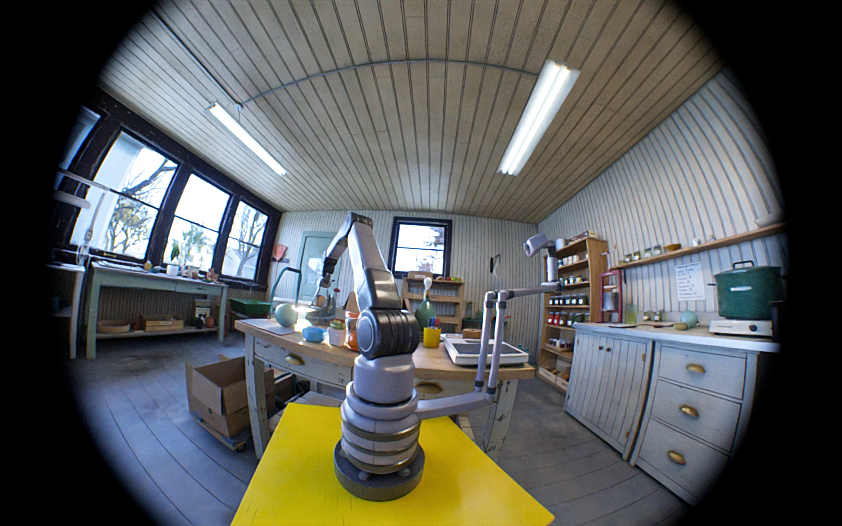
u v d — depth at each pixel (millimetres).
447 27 630
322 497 173
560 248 2162
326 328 977
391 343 303
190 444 377
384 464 229
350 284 3264
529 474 613
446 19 581
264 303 2988
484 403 345
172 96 619
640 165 977
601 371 938
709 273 460
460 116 1363
